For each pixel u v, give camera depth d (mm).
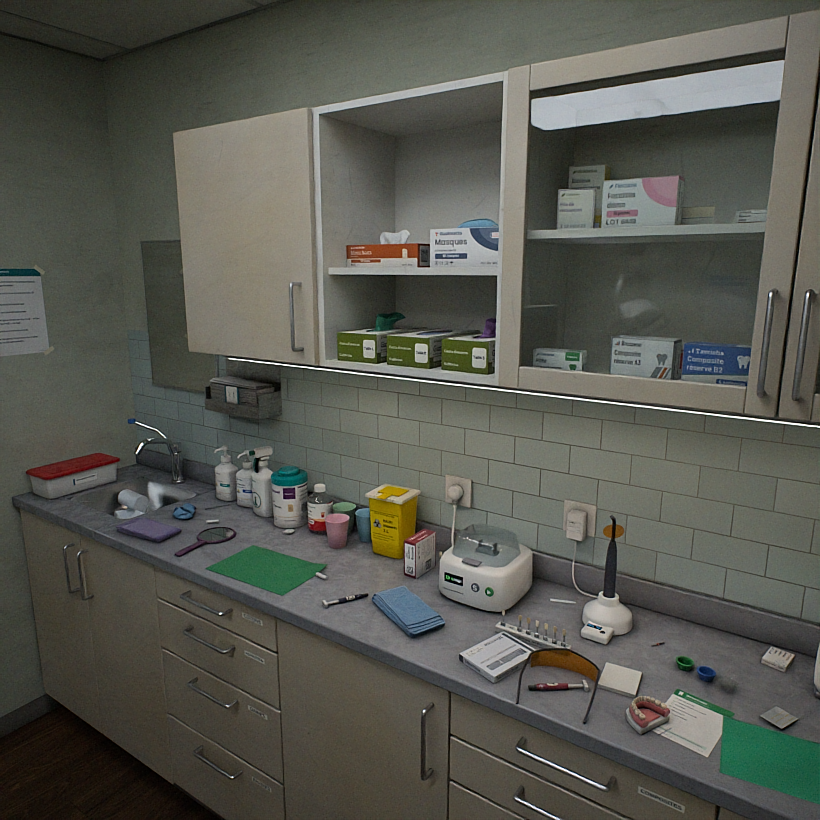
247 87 1992
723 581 1437
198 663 1810
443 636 1421
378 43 1701
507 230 1236
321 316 1571
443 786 1356
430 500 1865
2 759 2267
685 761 1060
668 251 1375
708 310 1351
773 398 1028
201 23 2013
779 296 999
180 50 2133
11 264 2208
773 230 988
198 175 1707
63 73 2272
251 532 1983
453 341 1403
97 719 2238
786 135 958
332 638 1456
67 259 2362
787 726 1142
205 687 1811
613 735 1119
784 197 973
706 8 1267
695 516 1447
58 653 2326
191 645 1815
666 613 1508
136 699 2053
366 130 1612
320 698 1534
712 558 1442
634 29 1346
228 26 1993
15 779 2178
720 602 1434
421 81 1649
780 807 969
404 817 1441
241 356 1735
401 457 1899
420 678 1325
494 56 1528
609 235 1167
